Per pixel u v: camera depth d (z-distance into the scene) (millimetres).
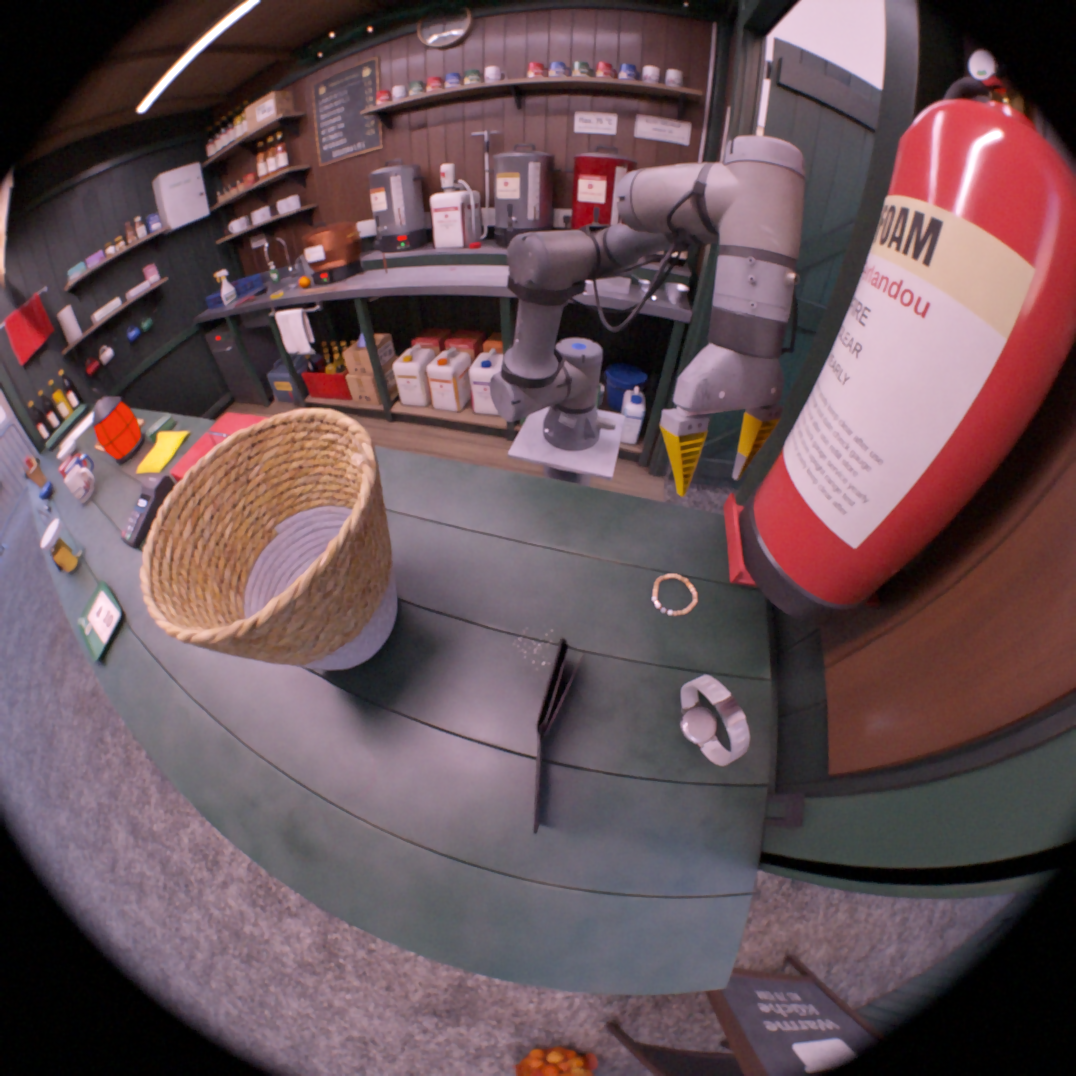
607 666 373
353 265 1603
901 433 131
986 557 133
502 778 292
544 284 402
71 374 816
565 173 1324
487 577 444
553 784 289
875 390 139
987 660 109
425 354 1916
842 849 134
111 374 1148
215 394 2148
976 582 138
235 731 276
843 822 151
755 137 135
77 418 810
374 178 1207
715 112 880
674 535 495
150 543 192
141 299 1184
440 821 257
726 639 391
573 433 711
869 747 196
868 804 138
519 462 1890
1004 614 104
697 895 200
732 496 315
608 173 1086
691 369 247
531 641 391
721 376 239
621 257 400
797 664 381
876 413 142
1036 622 74
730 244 196
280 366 2186
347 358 1863
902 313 109
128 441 574
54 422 728
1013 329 55
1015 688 75
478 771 295
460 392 1943
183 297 1532
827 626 329
